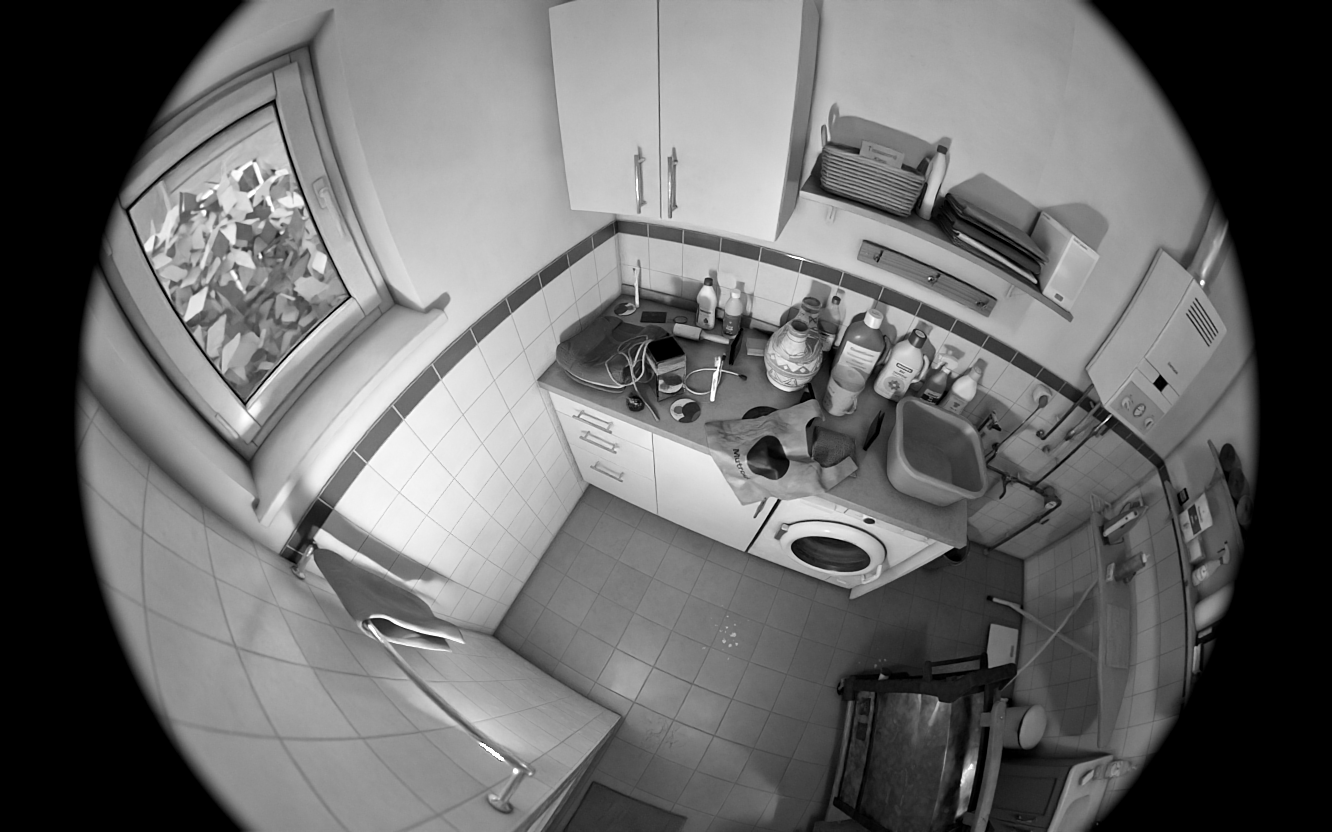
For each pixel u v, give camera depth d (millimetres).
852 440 1051
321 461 535
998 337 873
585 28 499
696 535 1787
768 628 1472
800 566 1568
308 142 318
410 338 659
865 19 416
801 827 786
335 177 439
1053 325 699
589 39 524
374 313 711
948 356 959
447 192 616
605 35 508
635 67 566
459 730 423
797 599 1553
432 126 483
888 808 514
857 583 1451
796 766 1016
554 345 1255
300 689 196
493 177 712
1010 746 627
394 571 797
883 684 940
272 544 413
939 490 830
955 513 875
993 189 580
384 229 536
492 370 1003
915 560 1069
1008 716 763
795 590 1583
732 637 1455
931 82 467
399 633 532
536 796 339
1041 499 1139
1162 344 286
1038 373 833
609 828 829
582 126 737
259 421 445
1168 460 450
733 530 1490
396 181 486
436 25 314
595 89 639
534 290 1044
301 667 235
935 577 1531
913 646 1312
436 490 915
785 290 1214
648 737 1154
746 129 609
